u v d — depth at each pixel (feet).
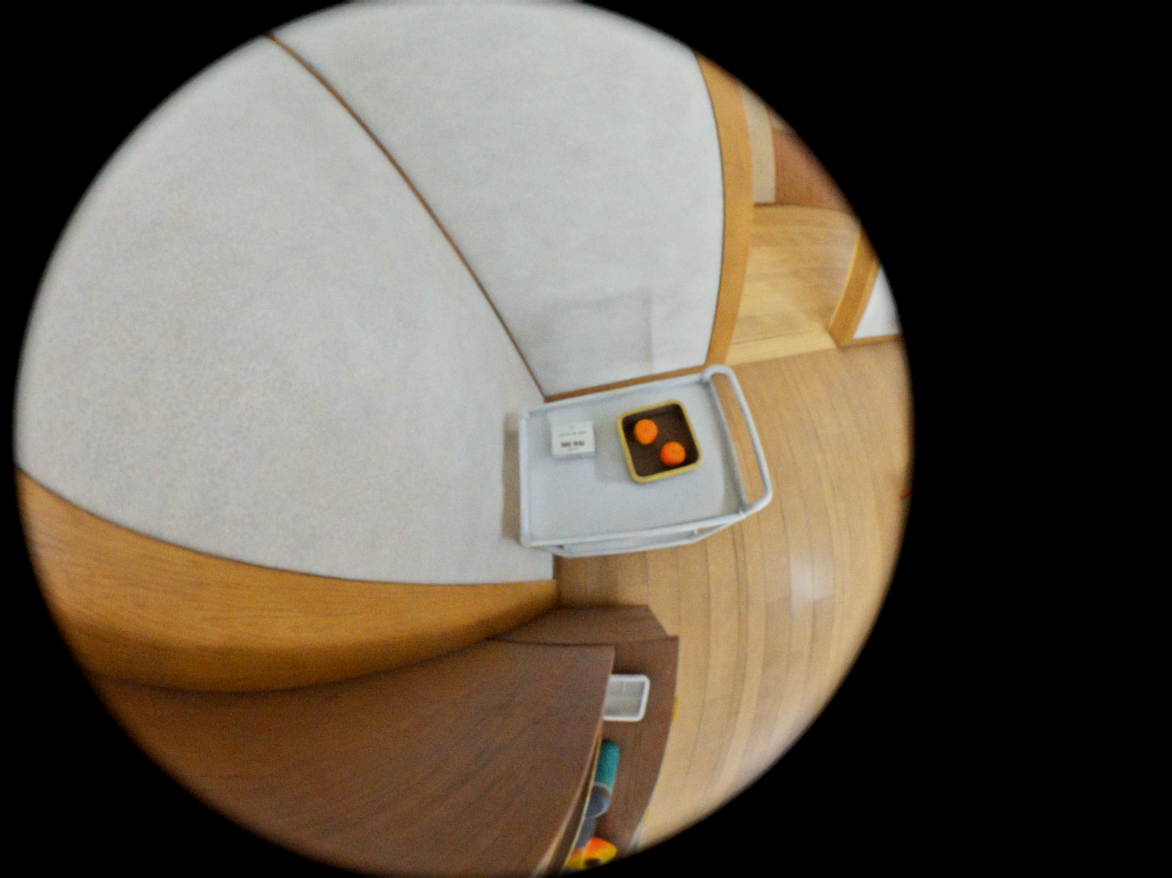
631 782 0.982
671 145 1.556
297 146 1.133
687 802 1.278
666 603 3.504
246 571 0.792
